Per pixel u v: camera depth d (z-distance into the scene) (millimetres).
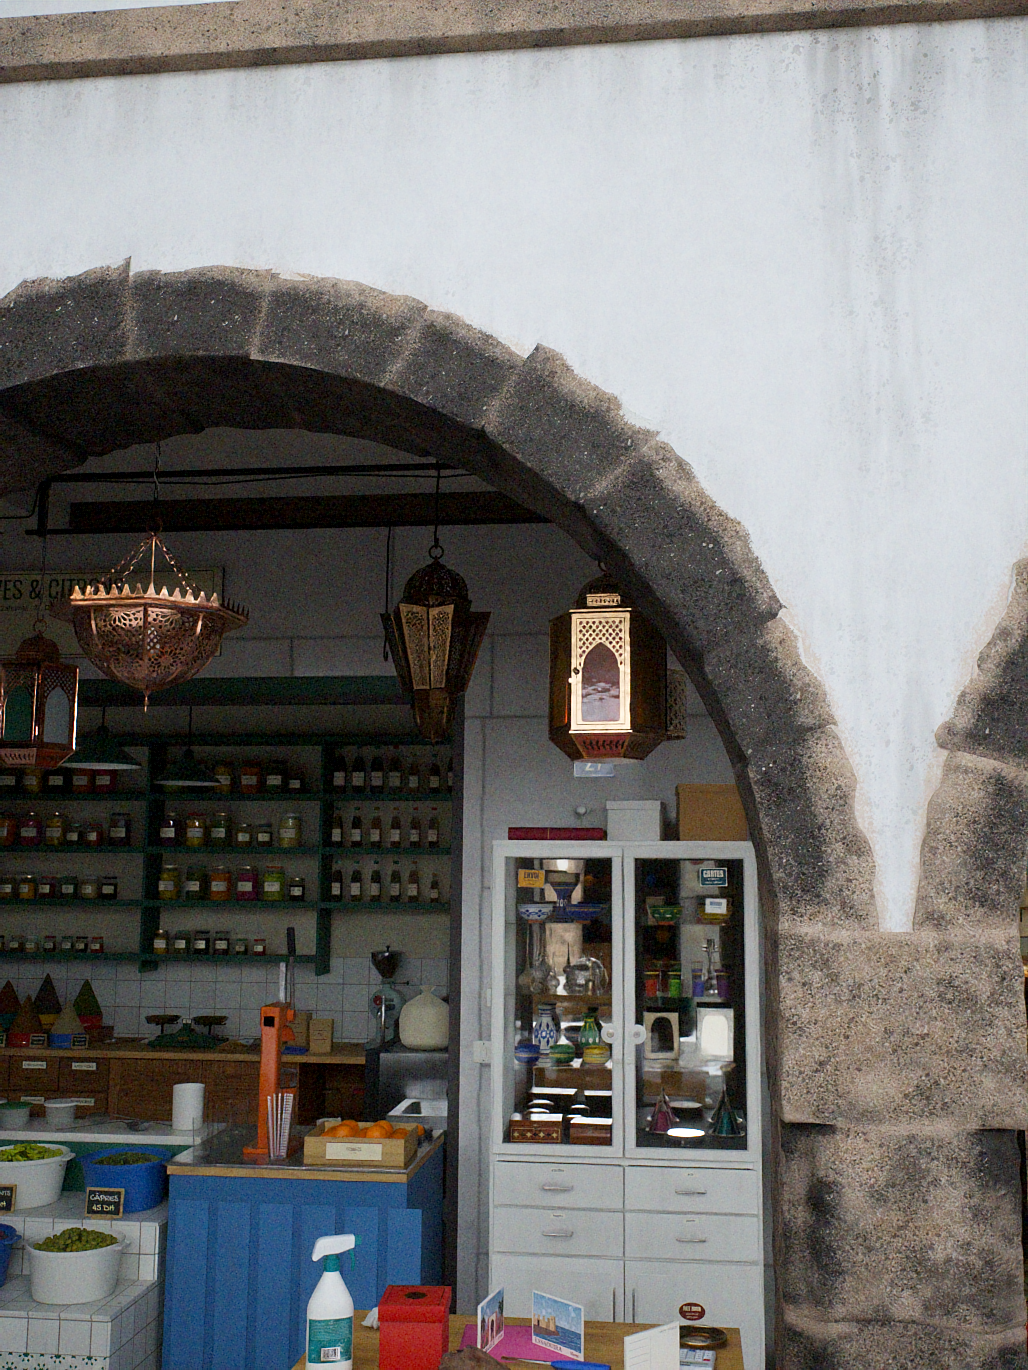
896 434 2629
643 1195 4334
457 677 3885
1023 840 2487
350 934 7543
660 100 2784
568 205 2777
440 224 2805
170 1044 7153
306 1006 7514
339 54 2863
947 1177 2424
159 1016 7323
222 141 2892
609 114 2793
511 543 5157
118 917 7717
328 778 7535
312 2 2845
